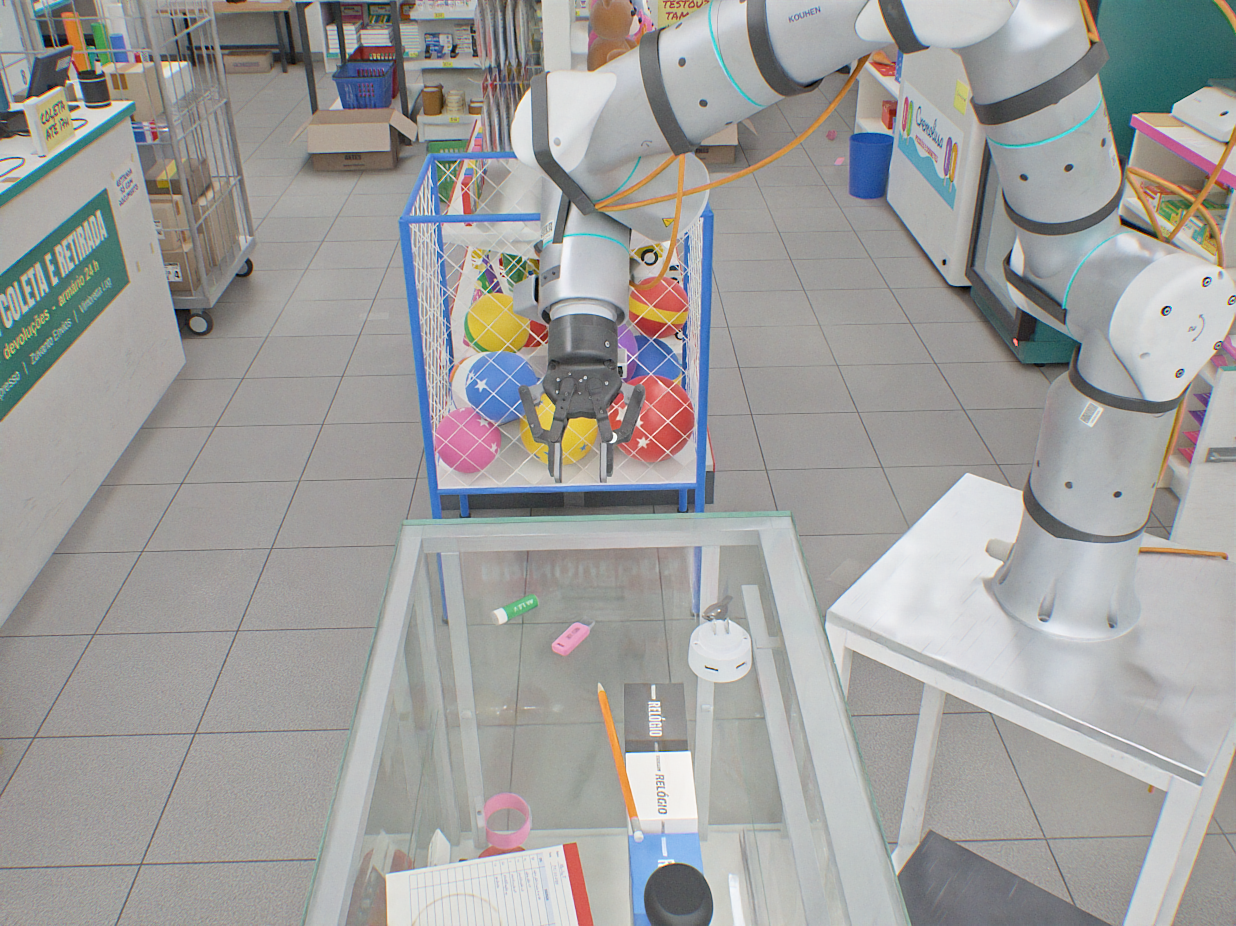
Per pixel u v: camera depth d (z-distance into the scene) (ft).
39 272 9.644
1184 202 10.356
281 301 14.604
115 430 11.121
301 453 11.226
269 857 6.960
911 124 16.006
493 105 8.631
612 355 3.875
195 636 8.800
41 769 7.614
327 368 12.882
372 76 20.484
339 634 8.800
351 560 9.648
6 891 6.767
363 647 8.663
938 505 4.798
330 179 19.208
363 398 12.232
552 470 3.798
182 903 6.679
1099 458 3.727
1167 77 10.998
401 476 10.825
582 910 2.744
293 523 10.149
